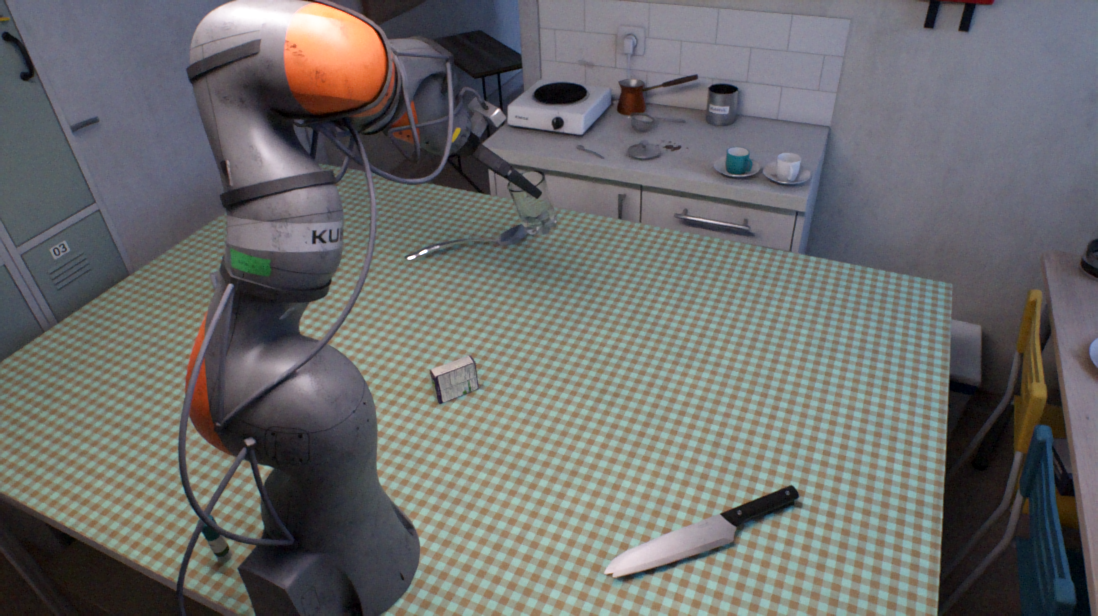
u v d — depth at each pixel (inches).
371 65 32.05
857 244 88.48
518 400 56.50
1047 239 78.89
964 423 92.65
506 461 51.69
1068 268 69.03
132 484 51.29
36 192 66.78
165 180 92.30
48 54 75.26
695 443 52.27
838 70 77.60
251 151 32.28
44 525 75.41
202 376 34.68
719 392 56.25
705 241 73.31
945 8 70.34
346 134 38.31
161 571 45.54
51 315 70.78
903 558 44.12
